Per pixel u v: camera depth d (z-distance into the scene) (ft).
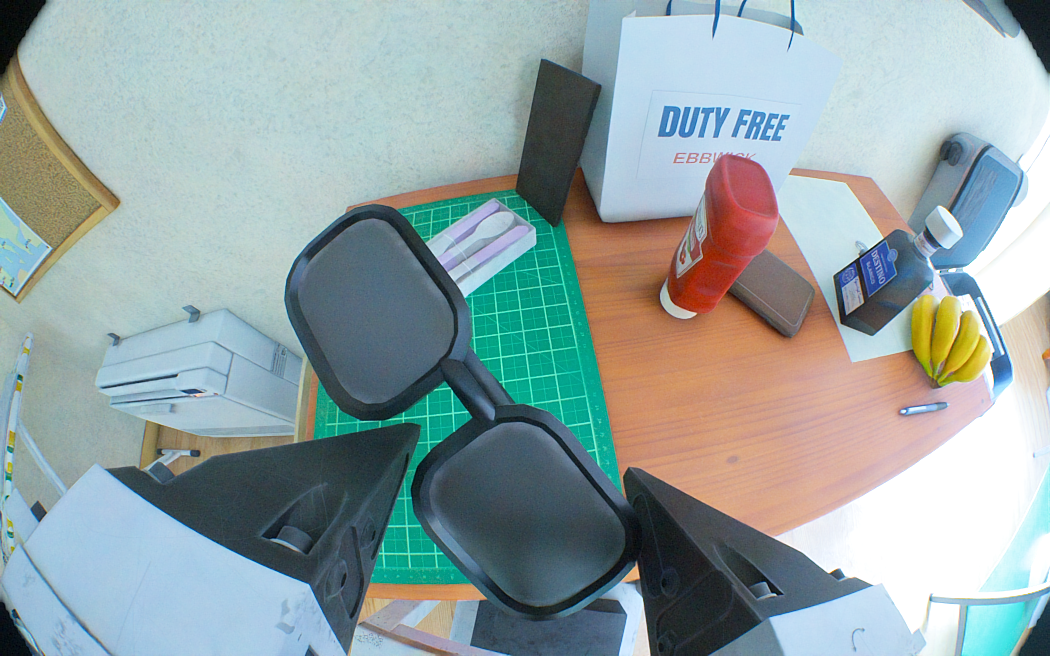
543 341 1.091
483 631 1.833
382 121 1.183
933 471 2.609
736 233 0.643
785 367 0.998
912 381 0.906
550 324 1.116
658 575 0.222
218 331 1.992
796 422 0.913
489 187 1.446
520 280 1.200
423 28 0.875
